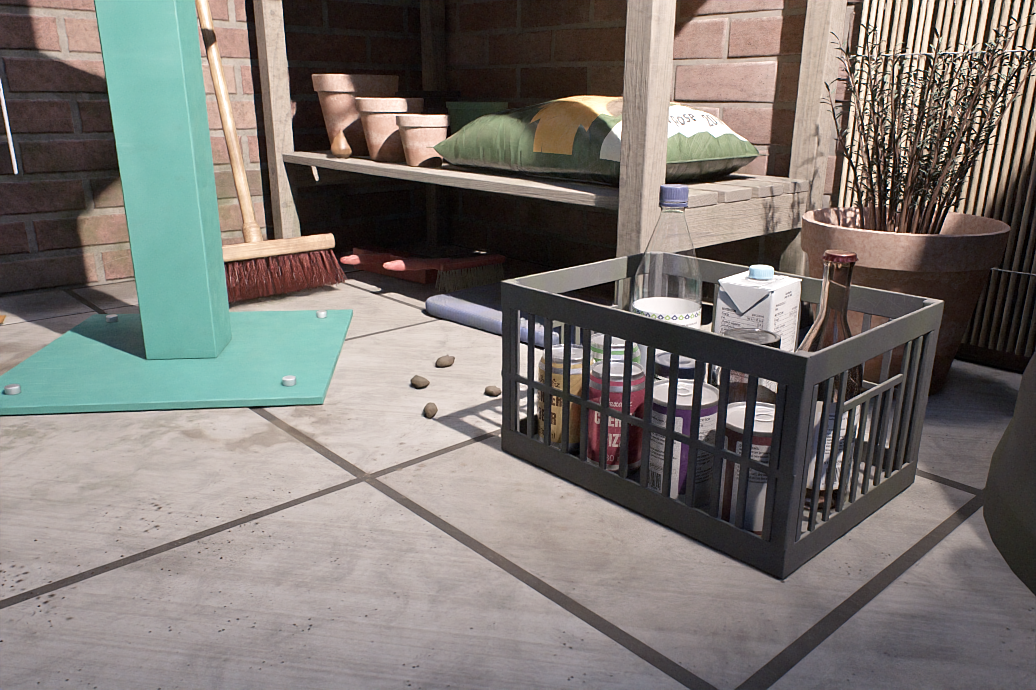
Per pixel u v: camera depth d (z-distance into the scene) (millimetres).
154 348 1202
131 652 605
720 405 707
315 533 765
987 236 1009
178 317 1192
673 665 597
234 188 1863
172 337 1200
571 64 1763
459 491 849
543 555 734
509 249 2030
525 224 1967
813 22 1298
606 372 798
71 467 898
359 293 1668
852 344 688
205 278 1180
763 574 709
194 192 1143
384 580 693
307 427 1006
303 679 577
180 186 1138
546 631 629
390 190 2143
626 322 766
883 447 790
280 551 736
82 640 618
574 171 1242
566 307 820
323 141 1984
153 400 1052
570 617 646
